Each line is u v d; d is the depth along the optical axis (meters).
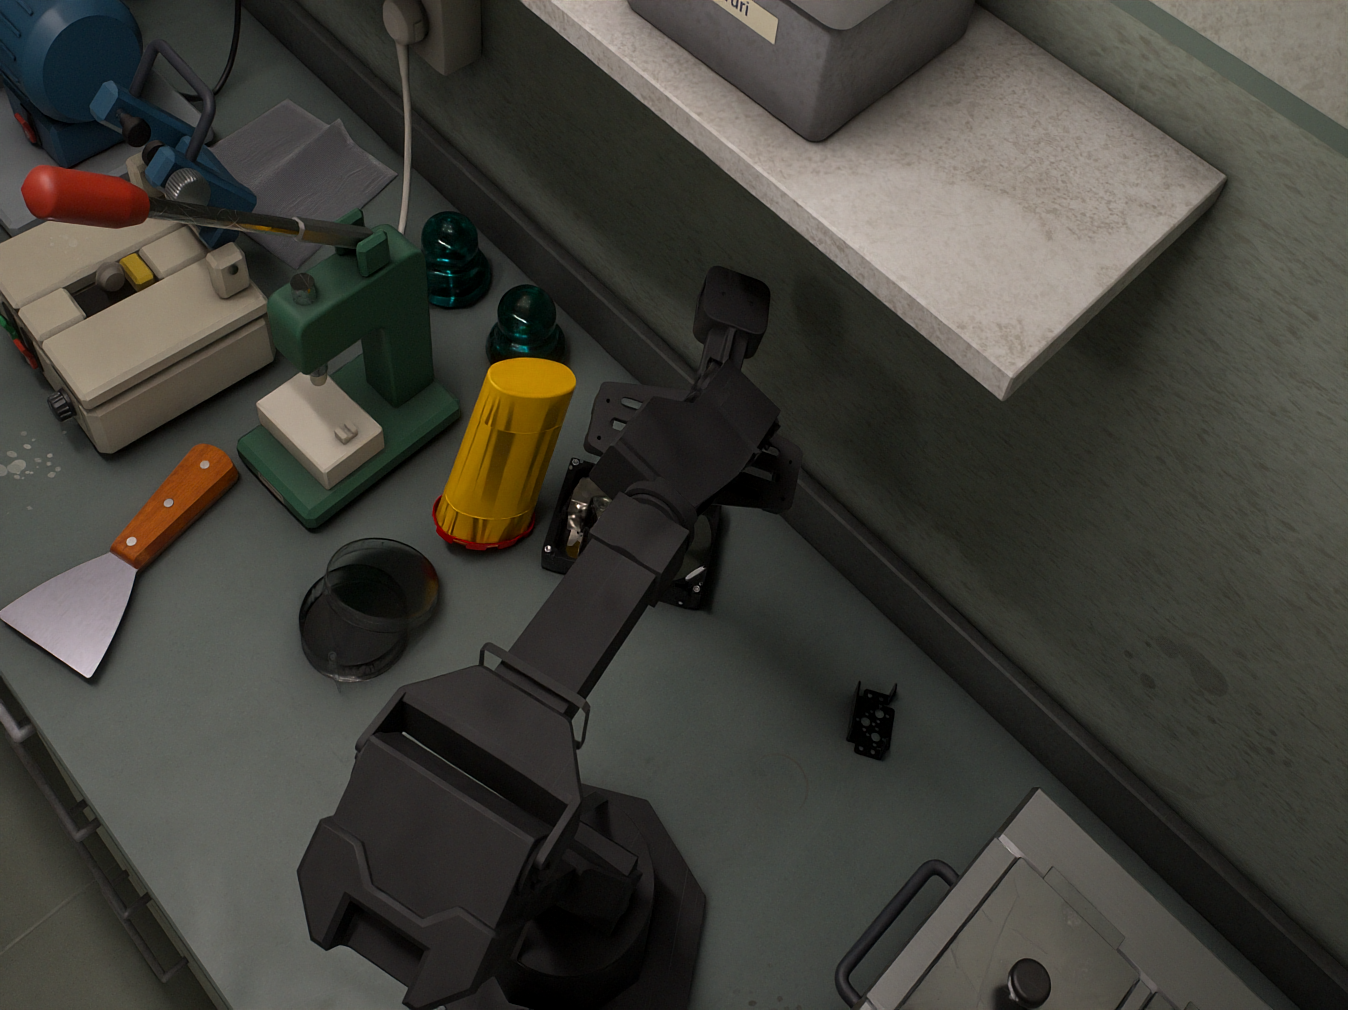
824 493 1.156
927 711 1.114
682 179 1.098
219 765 1.015
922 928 0.827
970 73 0.751
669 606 1.143
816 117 0.685
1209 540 0.865
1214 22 0.691
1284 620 0.851
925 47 0.734
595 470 0.724
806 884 1.015
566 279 1.289
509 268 1.350
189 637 1.073
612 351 1.291
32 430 1.169
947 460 1.022
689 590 1.128
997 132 0.723
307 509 1.121
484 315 1.309
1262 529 0.829
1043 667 1.059
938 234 0.670
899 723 1.104
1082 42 0.755
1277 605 0.850
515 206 1.315
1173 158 0.728
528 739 0.597
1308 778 0.903
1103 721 1.036
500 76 1.229
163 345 1.127
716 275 0.884
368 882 0.567
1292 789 0.920
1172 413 0.837
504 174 1.311
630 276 1.231
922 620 1.123
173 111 1.380
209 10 1.528
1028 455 0.953
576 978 0.877
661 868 0.999
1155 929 0.844
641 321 1.247
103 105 1.100
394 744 0.583
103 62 1.250
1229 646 0.898
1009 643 1.076
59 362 1.105
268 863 0.976
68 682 1.039
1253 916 0.991
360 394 1.197
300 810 1.002
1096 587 0.967
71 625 1.053
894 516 1.108
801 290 1.053
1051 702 1.063
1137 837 1.049
